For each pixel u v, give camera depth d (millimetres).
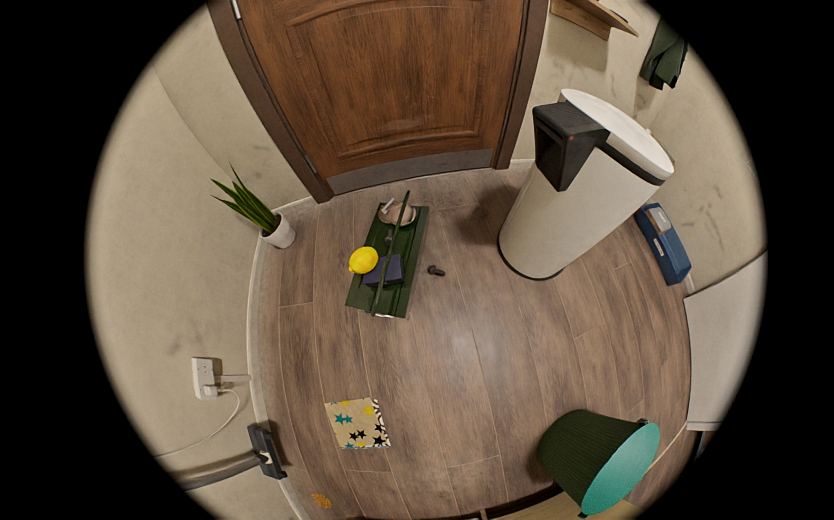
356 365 586
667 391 323
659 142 547
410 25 299
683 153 383
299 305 687
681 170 451
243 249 665
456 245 766
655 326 511
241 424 329
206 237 450
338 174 801
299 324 652
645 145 158
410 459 425
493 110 635
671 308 522
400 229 693
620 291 621
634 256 686
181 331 266
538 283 677
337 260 766
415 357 595
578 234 385
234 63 194
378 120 610
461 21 292
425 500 326
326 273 743
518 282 685
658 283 601
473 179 924
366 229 824
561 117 212
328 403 519
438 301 675
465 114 643
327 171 767
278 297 704
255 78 287
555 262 529
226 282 533
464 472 388
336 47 317
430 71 463
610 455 146
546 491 276
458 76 489
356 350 610
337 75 408
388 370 578
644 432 135
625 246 715
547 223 433
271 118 445
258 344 610
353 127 610
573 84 476
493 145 811
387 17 262
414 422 494
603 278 658
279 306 686
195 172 367
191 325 316
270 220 690
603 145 205
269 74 307
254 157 559
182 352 241
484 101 594
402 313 561
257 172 628
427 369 575
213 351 375
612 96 472
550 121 219
